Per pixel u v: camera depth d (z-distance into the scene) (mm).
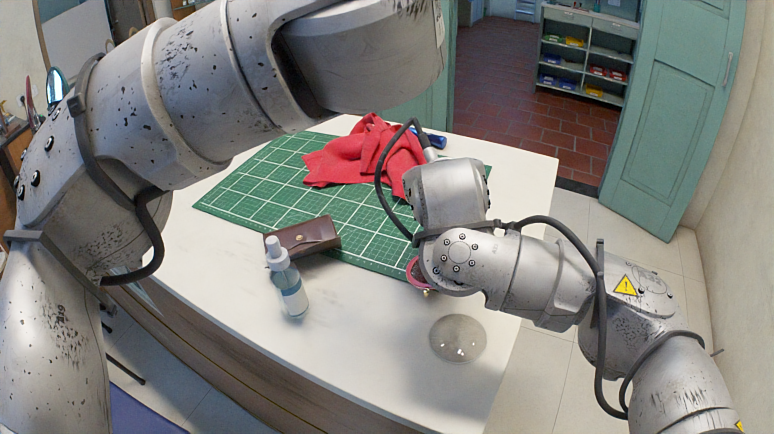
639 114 1517
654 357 171
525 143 2505
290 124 117
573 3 2781
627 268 217
